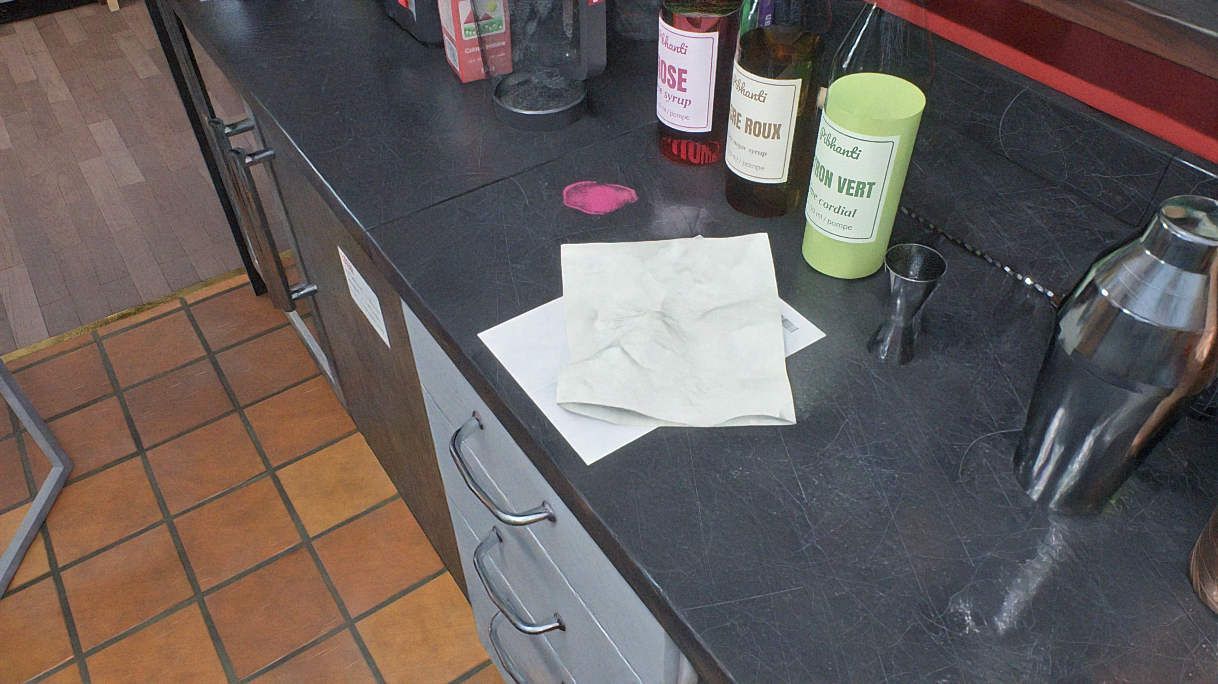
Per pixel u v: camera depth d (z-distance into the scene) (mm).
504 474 861
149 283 2237
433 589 1613
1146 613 561
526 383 709
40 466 1825
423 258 825
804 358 726
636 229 853
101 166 2623
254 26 1180
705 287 778
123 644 1544
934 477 639
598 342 729
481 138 974
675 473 644
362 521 1720
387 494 1765
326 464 1821
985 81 916
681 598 573
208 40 1160
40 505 1723
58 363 2039
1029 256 817
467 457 965
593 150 954
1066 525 609
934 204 877
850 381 707
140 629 1565
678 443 664
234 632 1558
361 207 884
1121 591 573
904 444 661
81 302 2188
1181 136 815
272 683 1490
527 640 1098
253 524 1719
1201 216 476
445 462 1076
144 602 1601
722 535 606
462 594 1605
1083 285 525
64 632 1561
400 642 1540
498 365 725
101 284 2237
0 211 2466
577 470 647
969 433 668
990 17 927
